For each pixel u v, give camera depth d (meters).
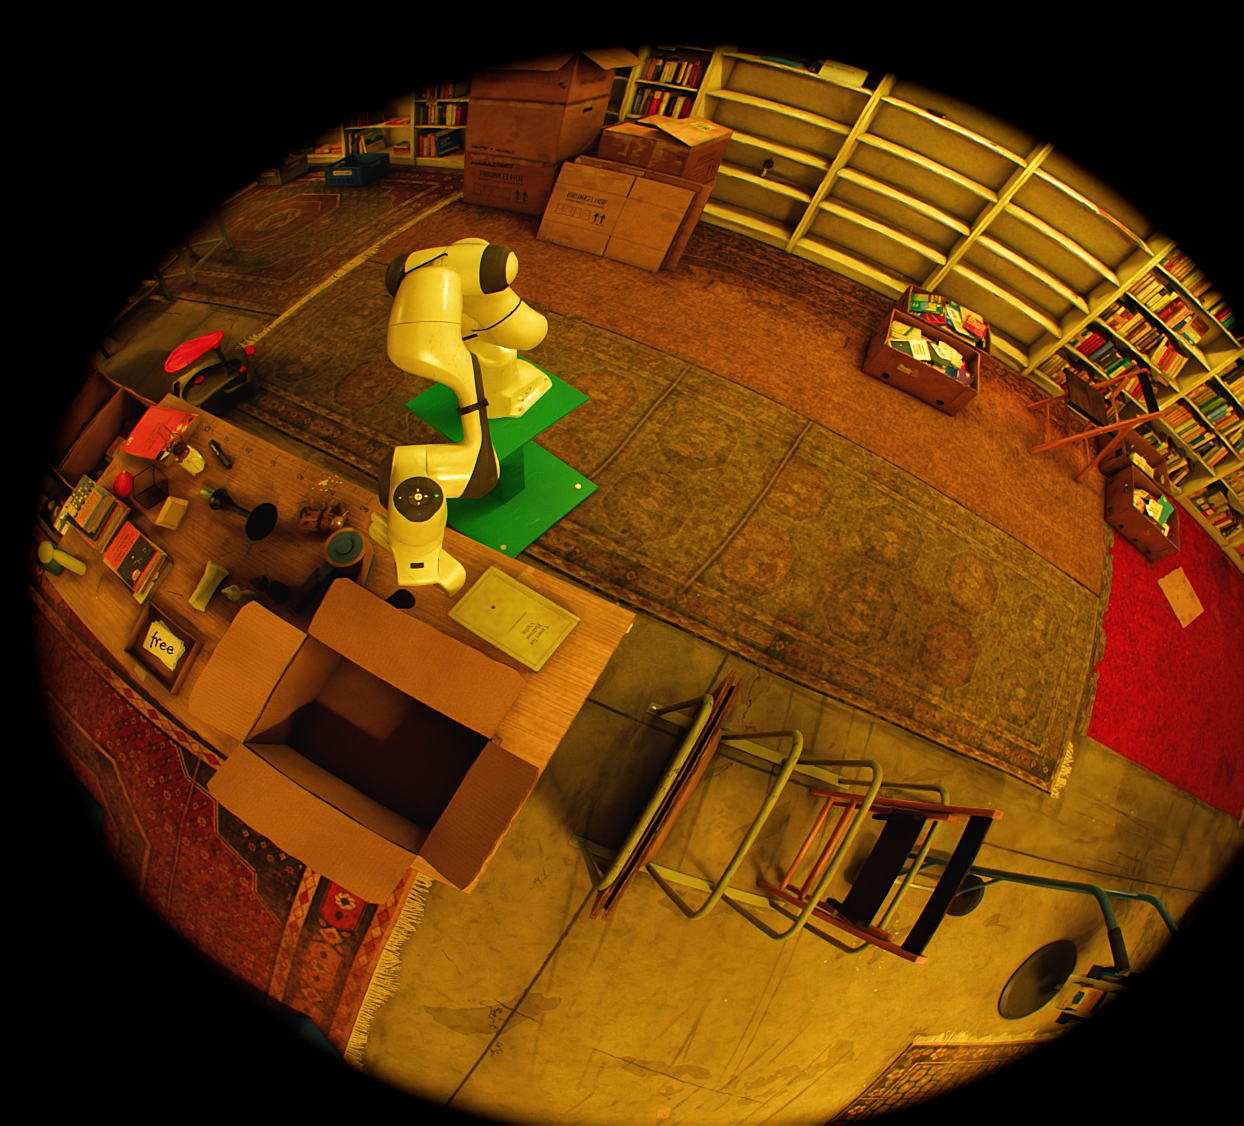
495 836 0.684
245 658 0.712
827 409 2.328
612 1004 1.416
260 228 2.178
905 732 1.931
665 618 1.891
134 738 1.322
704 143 1.806
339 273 2.127
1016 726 2.030
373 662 0.787
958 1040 1.496
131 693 1.372
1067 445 2.691
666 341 2.285
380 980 1.274
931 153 1.799
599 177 2.013
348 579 0.788
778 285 2.586
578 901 1.540
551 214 2.254
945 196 2.059
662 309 2.354
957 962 1.652
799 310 2.539
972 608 2.155
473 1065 1.197
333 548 0.976
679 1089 1.289
